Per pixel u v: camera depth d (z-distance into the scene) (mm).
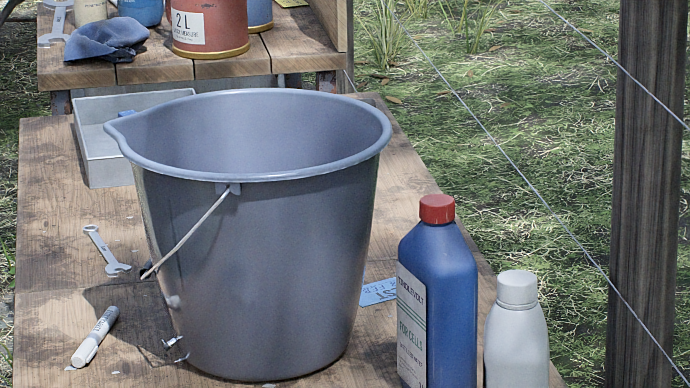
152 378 1904
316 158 2011
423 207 1753
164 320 2048
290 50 3152
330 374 1903
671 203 2012
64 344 1991
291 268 1802
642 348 2066
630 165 1995
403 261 1795
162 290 1887
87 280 2167
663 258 2029
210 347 1865
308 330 1854
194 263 1811
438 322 1754
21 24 6623
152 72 3078
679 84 1966
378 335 1995
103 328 1997
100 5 3306
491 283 2129
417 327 1785
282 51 3147
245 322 1830
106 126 1894
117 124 1914
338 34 3114
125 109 2757
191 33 3091
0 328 4002
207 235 1785
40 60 3124
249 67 3107
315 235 1796
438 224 1755
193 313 1851
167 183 1782
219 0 3072
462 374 1783
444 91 5615
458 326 1760
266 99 2011
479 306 2065
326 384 1880
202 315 1844
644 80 1952
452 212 1755
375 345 1970
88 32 3101
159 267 1866
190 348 1891
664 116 1966
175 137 1980
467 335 1768
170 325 1918
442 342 1761
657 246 2022
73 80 3058
